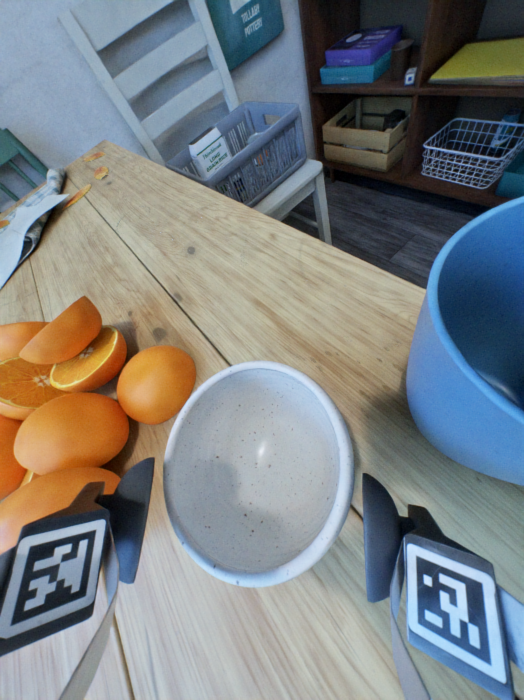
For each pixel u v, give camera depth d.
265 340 0.217
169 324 0.264
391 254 1.109
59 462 0.163
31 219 0.496
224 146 0.816
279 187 0.832
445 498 0.133
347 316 0.204
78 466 0.168
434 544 0.067
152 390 0.195
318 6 0.975
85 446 0.170
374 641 0.117
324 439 0.145
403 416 0.157
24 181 0.788
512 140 1.010
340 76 1.047
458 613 0.060
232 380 0.141
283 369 0.122
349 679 0.114
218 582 0.146
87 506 0.073
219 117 1.021
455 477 0.136
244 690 0.122
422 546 0.069
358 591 0.127
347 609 0.125
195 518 0.116
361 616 0.122
